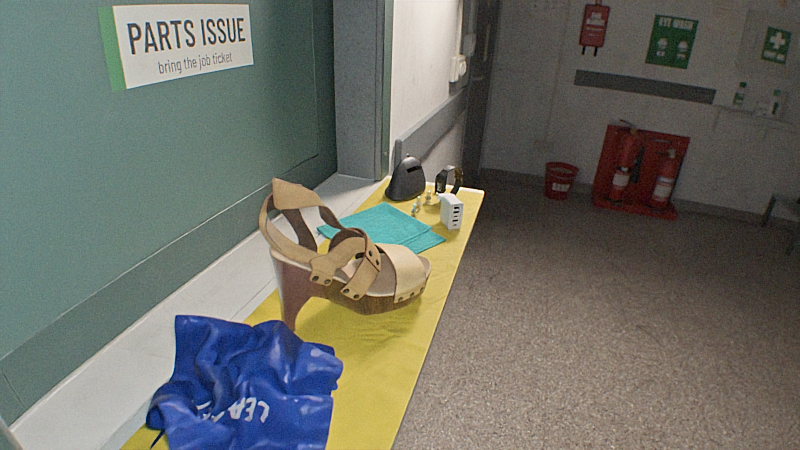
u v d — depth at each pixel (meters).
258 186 0.708
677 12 2.667
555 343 1.813
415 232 0.735
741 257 2.566
